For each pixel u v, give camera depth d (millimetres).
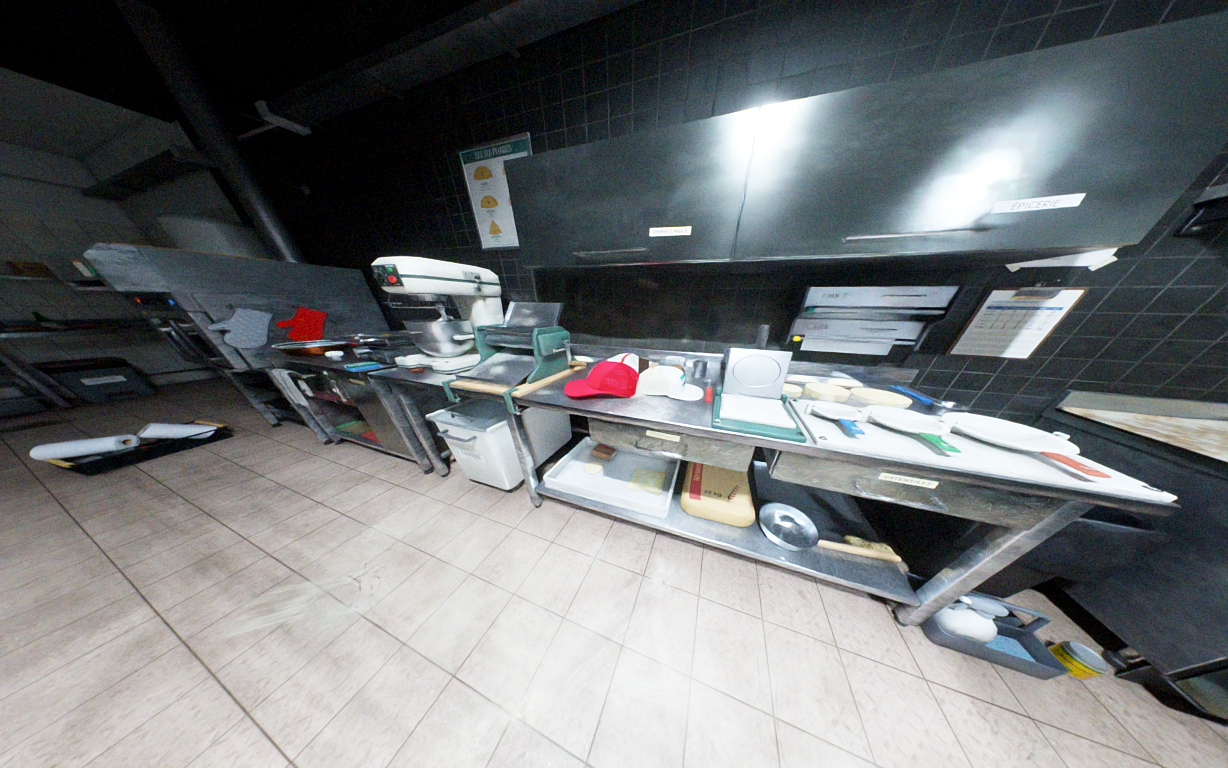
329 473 1420
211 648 702
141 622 756
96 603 800
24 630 733
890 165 541
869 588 750
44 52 1288
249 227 1754
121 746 547
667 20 772
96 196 2322
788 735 576
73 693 618
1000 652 672
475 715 596
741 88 787
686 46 784
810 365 1076
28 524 1071
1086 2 561
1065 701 634
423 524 1105
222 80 1399
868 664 694
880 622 788
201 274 1193
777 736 575
